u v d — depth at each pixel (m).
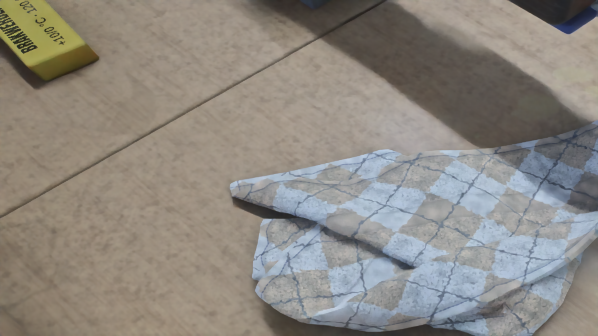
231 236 0.401
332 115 0.450
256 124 0.443
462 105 0.459
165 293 0.381
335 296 0.363
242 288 0.384
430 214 0.383
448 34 0.492
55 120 0.438
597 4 1.729
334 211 0.374
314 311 0.351
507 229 0.394
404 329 0.376
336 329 0.375
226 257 0.394
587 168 0.424
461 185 0.397
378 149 0.437
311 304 0.354
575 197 0.419
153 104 0.448
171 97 0.451
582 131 0.431
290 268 0.364
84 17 0.485
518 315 0.360
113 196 0.411
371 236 0.367
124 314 0.374
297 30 0.487
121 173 0.420
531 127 0.452
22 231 0.397
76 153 0.426
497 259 0.363
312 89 0.460
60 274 0.384
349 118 0.449
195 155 0.429
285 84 0.461
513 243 0.377
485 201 0.395
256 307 0.379
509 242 0.378
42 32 0.446
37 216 0.402
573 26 0.386
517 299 0.357
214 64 0.468
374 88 0.463
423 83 0.467
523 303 0.357
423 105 0.457
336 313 0.342
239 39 0.480
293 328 0.374
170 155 0.428
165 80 0.459
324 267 0.371
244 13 0.494
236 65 0.468
